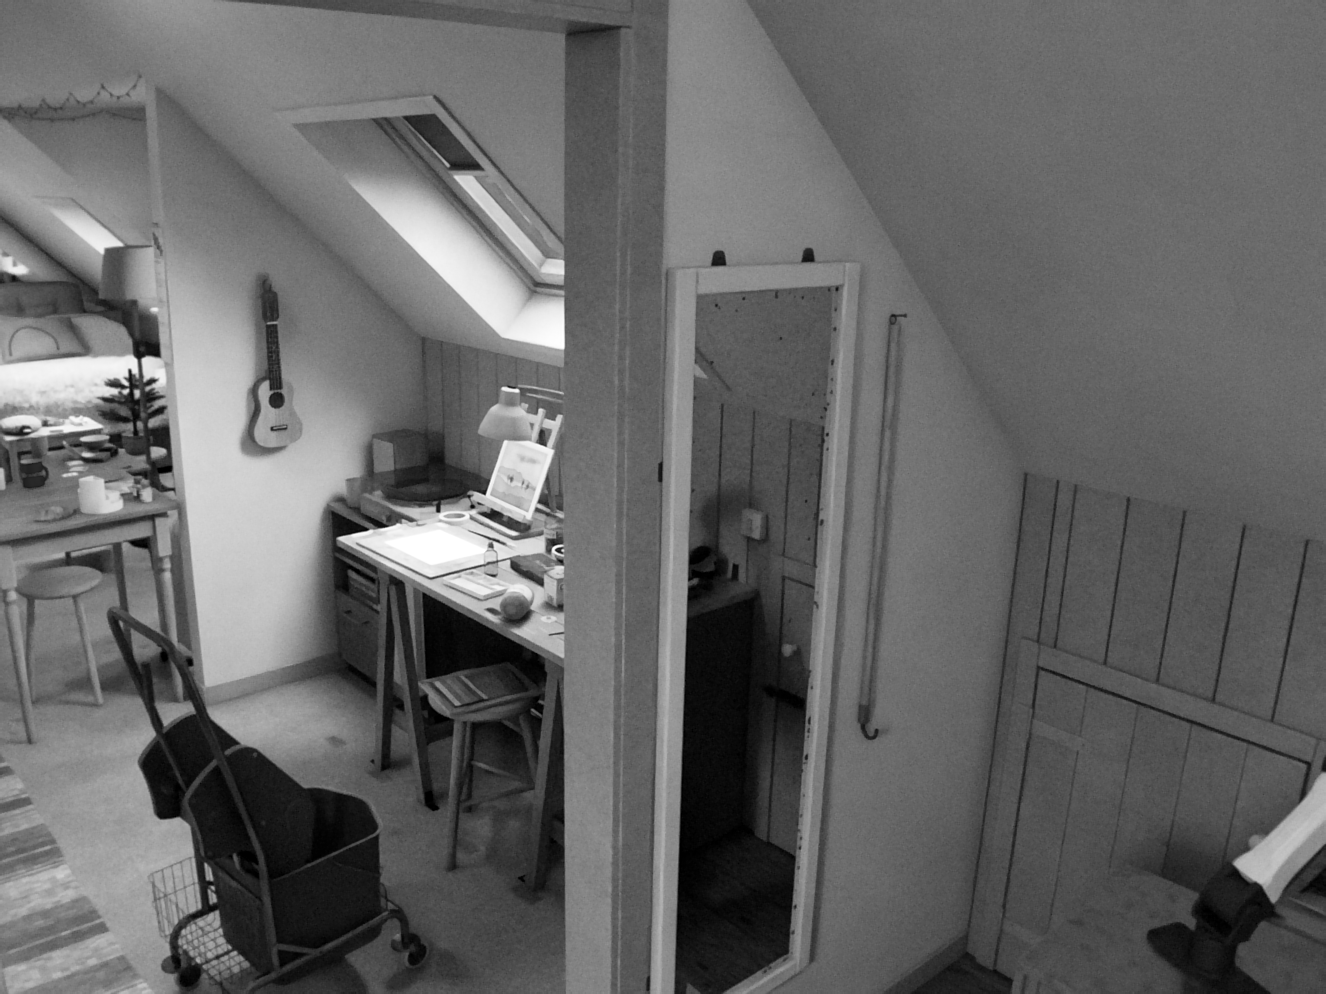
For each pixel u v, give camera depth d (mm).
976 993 2709
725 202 1737
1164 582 2306
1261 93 1290
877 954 2572
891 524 2216
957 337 2181
